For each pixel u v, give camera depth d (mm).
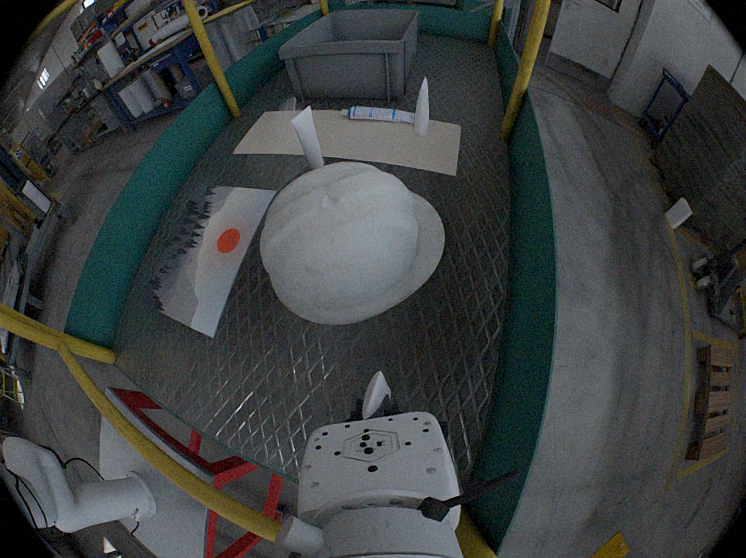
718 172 674
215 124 564
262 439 326
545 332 248
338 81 546
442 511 91
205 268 429
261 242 321
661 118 1615
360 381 357
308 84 560
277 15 1213
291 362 369
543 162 317
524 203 390
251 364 369
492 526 187
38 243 1246
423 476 123
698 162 885
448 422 330
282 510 800
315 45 442
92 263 317
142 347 380
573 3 1190
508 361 332
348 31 661
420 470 128
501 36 626
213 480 368
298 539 71
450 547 73
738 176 498
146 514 289
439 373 355
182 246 451
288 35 662
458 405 337
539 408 212
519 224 404
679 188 1186
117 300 396
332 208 297
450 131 528
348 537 75
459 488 127
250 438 327
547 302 259
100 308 348
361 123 548
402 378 356
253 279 420
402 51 455
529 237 350
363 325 385
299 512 107
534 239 330
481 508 232
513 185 466
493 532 178
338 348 375
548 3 203
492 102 581
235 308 402
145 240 457
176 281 423
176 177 502
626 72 1461
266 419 338
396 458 143
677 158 1147
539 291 287
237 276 423
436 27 769
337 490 118
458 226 438
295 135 547
